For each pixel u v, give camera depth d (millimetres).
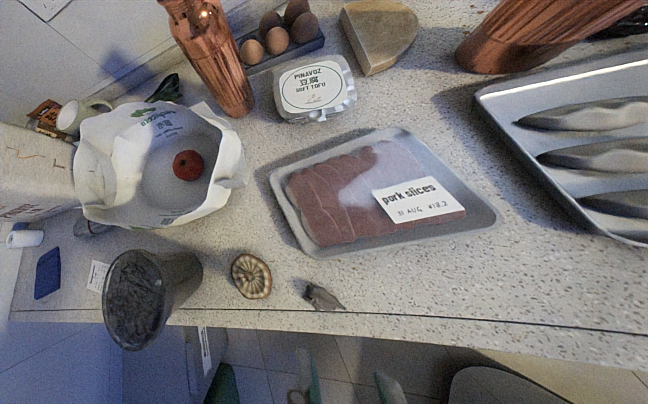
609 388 583
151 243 428
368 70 323
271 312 296
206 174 415
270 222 333
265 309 303
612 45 240
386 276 255
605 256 203
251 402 869
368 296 257
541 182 224
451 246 240
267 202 345
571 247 210
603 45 242
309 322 274
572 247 210
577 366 605
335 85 316
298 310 285
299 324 278
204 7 224
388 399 147
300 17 358
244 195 367
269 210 340
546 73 238
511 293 215
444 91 286
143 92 610
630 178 208
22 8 421
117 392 760
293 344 860
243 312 312
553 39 220
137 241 447
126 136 468
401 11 319
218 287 340
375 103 318
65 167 501
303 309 281
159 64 569
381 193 265
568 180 221
